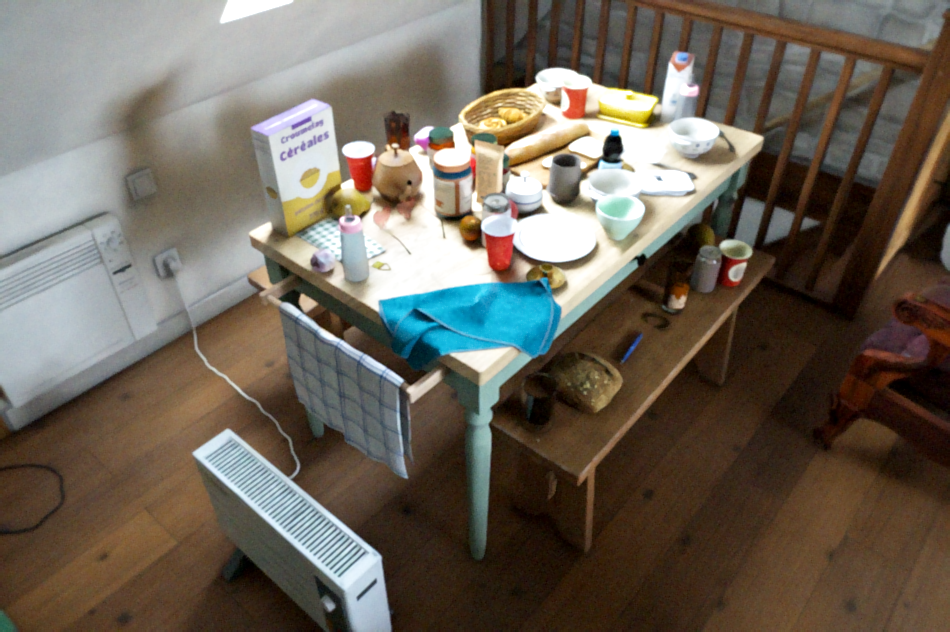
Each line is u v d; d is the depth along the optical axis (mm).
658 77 3933
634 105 2222
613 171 1907
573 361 1780
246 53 2217
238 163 2546
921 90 2182
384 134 3034
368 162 1915
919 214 3001
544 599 1884
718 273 2130
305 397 1904
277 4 2052
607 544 2004
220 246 2637
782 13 3366
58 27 1535
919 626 1825
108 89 1903
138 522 2064
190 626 1834
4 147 1849
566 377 1759
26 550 1999
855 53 2266
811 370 2509
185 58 2006
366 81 2836
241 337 2651
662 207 1898
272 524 1599
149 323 2450
